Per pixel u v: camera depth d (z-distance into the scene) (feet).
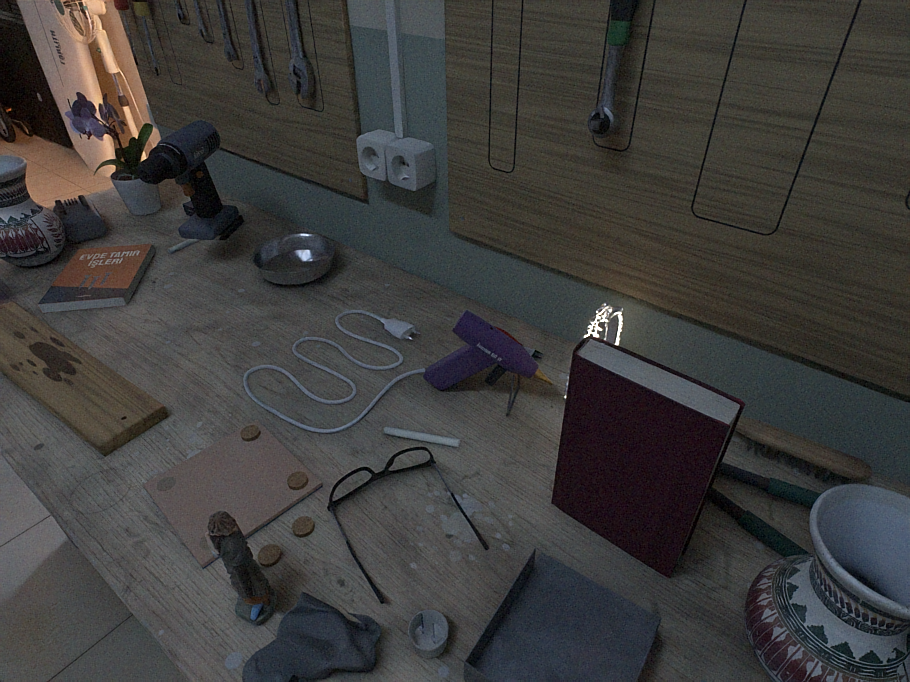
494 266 3.106
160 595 1.922
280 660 1.642
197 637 1.812
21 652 4.604
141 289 3.424
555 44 2.258
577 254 2.674
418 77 2.811
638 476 1.806
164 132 4.714
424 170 2.963
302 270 3.505
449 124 2.777
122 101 10.375
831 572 1.362
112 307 3.276
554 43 2.259
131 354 2.937
